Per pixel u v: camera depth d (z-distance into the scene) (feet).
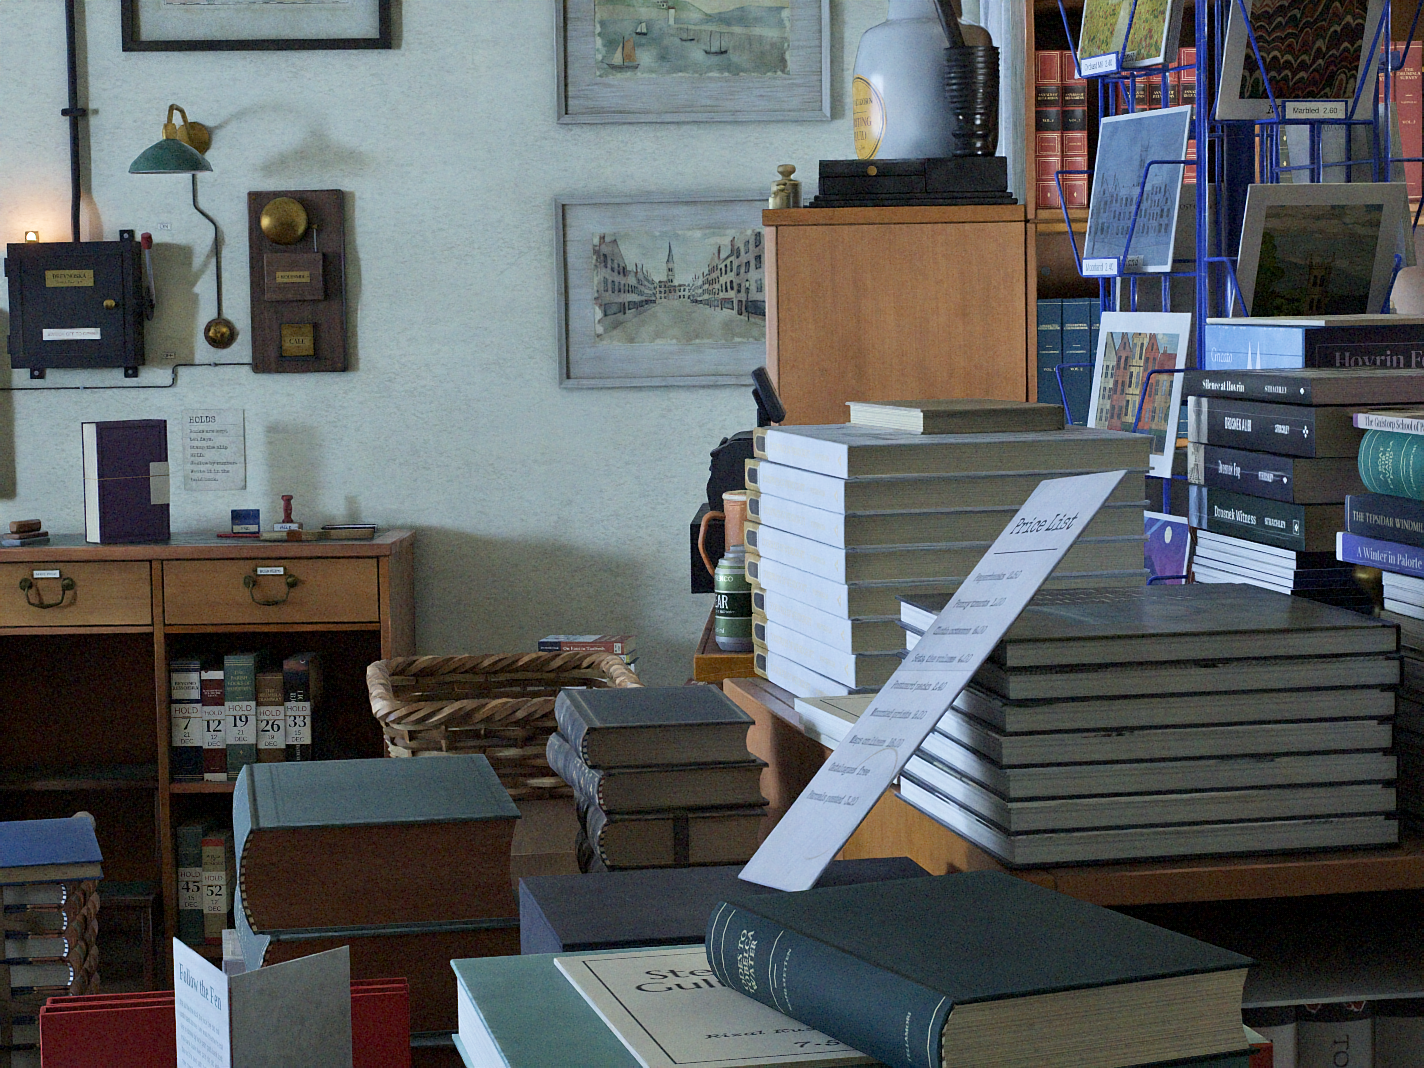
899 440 6.360
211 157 20.744
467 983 4.233
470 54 20.610
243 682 19.935
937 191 15.983
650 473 20.802
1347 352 6.432
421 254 20.740
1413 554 4.960
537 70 20.601
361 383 20.833
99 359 20.587
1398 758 4.840
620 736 5.957
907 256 15.972
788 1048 3.802
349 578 19.724
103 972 20.877
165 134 19.991
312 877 5.989
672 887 4.890
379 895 6.014
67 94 20.748
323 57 20.654
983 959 3.747
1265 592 5.300
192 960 4.800
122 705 20.994
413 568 20.838
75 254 20.525
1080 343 16.029
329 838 5.988
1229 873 4.721
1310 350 6.415
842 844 4.608
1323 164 8.035
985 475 6.308
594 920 4.648
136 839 21.070
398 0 20.600
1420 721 4.977
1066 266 17.120
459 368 20.796
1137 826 4.760
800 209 15.969
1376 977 5.002
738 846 5.928
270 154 20.725
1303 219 7.487
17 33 20.727
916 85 16.291
